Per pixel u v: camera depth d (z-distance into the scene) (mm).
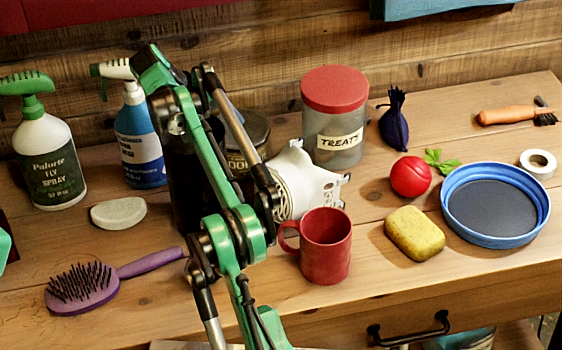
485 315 1357
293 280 1242
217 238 767
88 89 1406
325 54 1472
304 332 1268
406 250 1260
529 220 1315
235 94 1488
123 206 1334
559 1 1512
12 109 1398
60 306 1198
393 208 1349
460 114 1524
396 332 1330
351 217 1336
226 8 1357
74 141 1477
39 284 1251
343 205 1336
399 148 1446
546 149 1445
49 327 1190
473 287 1262
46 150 1269
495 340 1853
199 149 869
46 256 1291
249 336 779
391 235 1284
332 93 1337
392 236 1283
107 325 1189
